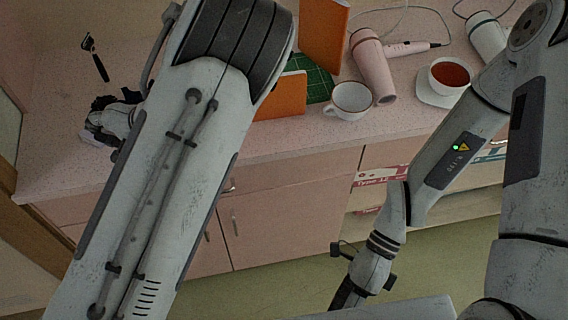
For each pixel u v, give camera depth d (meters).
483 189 1.783
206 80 0.349
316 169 1.109
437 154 0.695
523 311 0.393
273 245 1.484
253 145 0.993
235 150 0.381
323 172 1.129
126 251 0.336
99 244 0.341
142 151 0.348
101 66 1.046
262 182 1.108
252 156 0.977
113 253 0.335
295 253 1.593
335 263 1.718
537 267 0.403
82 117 1.039
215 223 1.251
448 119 0.683
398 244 0.783
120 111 0.787
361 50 1.067
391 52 1.096
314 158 1.062
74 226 1.101
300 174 1.114
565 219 0.412
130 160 0.350
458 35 1.188
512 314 0.395
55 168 0.962
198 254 1.416
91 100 1.067
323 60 1.095
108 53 1.155
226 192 1.039
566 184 0.428
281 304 1.633
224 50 0.351
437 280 1.680
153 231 0.337
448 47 1.163
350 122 1.028
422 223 0.761
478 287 1.665
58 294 0.346
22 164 0.968
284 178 1.114
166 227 0.345
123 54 1.153
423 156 0.716
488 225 1.803
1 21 0.989
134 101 1.035
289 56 0.382
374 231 0.799
